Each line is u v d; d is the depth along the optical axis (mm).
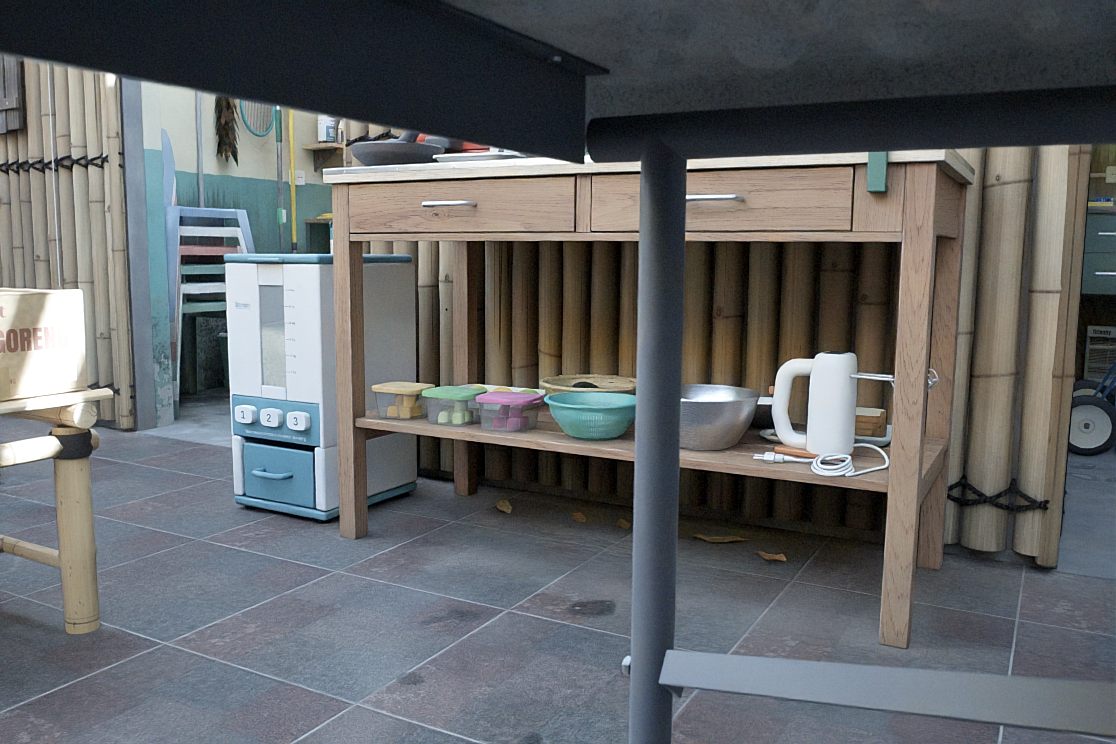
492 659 1429
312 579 1772
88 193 3164
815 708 1280
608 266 2226
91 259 3194
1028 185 1784
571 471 2333
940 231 1530
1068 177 1734
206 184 4139
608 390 1941
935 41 397
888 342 1959
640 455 505
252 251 3761
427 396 1921
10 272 3417
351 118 339
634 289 2198
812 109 443
